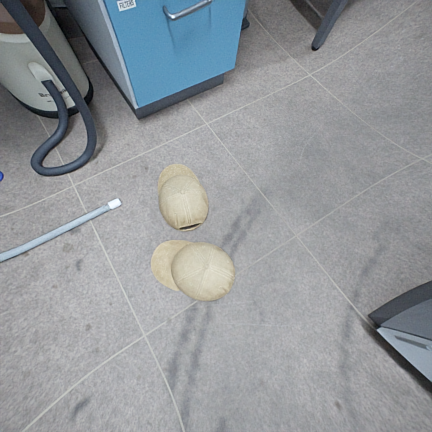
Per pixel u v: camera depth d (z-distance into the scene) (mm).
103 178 865
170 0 653
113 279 727
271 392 628
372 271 758
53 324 676
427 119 993
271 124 987
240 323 688
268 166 905
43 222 794
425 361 563
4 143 909
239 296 717
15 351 657
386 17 1197
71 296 705
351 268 759
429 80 1061
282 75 1104
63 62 852
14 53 782
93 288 716
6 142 912
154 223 802
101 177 867
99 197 835
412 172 905
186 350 658
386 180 892
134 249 765
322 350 668
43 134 935
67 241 770
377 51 1140
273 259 764
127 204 827
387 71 1097
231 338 672
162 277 718
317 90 1070
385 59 1121
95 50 1038
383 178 896
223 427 602
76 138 933
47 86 811
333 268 758
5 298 703
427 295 686
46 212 808
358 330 691
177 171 853
